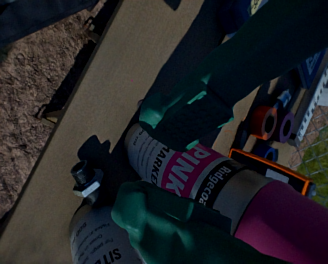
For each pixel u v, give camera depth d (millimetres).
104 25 897
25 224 195
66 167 206
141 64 229
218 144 353
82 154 213
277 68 62
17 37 630
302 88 514
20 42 738
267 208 94
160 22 231
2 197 818
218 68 68
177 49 254
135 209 67
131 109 235
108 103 216
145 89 240
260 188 104
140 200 68
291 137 507
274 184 105
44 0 635
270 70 63
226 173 121
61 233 219
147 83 239
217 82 69
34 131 832
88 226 195
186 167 141
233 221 100
